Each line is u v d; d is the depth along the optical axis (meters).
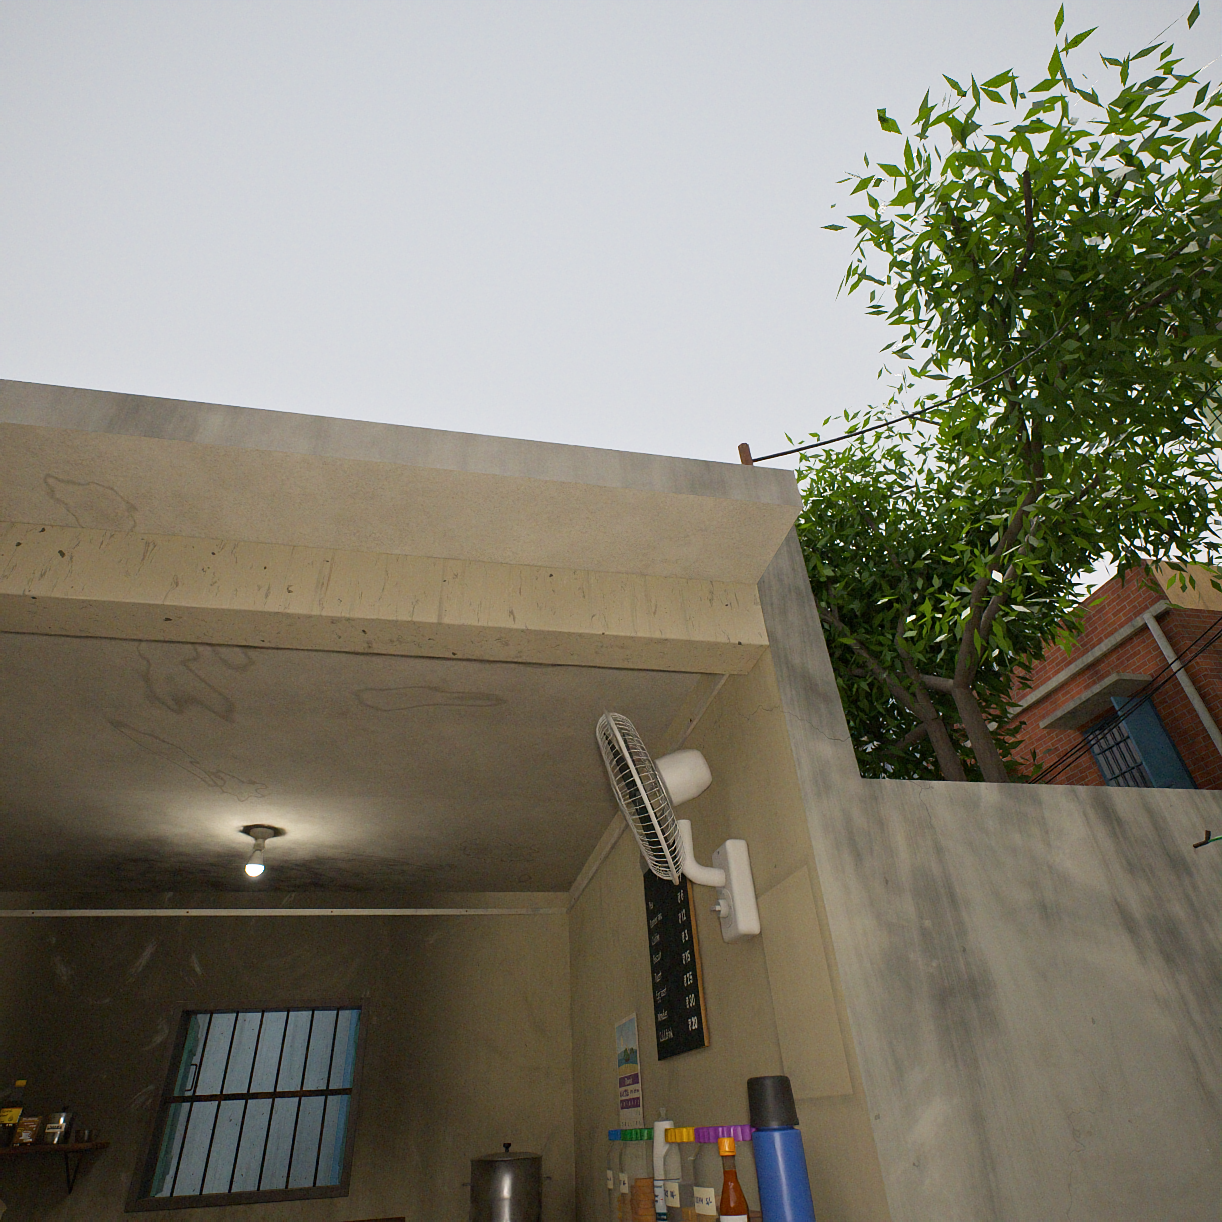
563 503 1.398
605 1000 2.763
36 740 2.089
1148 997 1.269
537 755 2.336
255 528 1.413
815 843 1.312
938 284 4.940
